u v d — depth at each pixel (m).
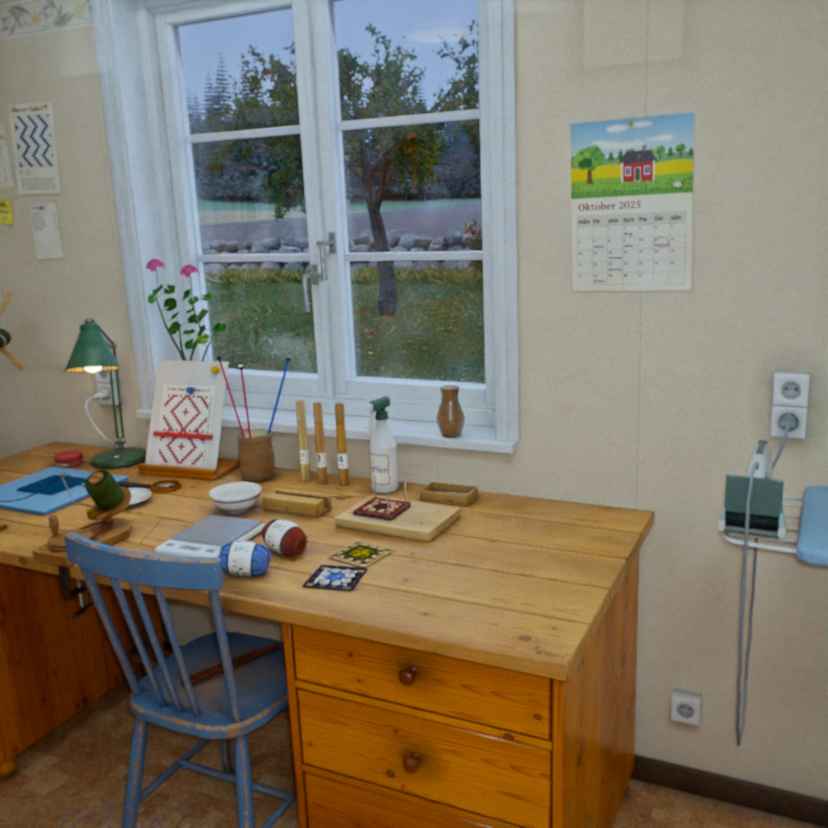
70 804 2.254
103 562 1.717
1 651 2.305
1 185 2.758
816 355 1.831
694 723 2.118
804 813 2.074
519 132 1.994
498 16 1.938
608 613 1.797
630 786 2.231
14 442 3.033
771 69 1.740
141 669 2.901
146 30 2.495
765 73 1.747
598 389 2.058
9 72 2.631
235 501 2.109
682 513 2.041
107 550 1.704
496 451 2.172
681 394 1.975
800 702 2.026
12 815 2.222
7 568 2.303
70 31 2.492
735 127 1.794
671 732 2.190
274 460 2.417
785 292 1.828
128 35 2.474
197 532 1.972
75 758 2.443
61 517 2.176
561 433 2.126
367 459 2.397
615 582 1.693
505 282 2.083
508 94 1.974
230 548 1.771
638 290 1.959
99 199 2.596
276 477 2.421
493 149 2.020
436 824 1.698
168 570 1.650
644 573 2.119
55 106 2.584
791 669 2.016
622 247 1.952
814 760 2.045
